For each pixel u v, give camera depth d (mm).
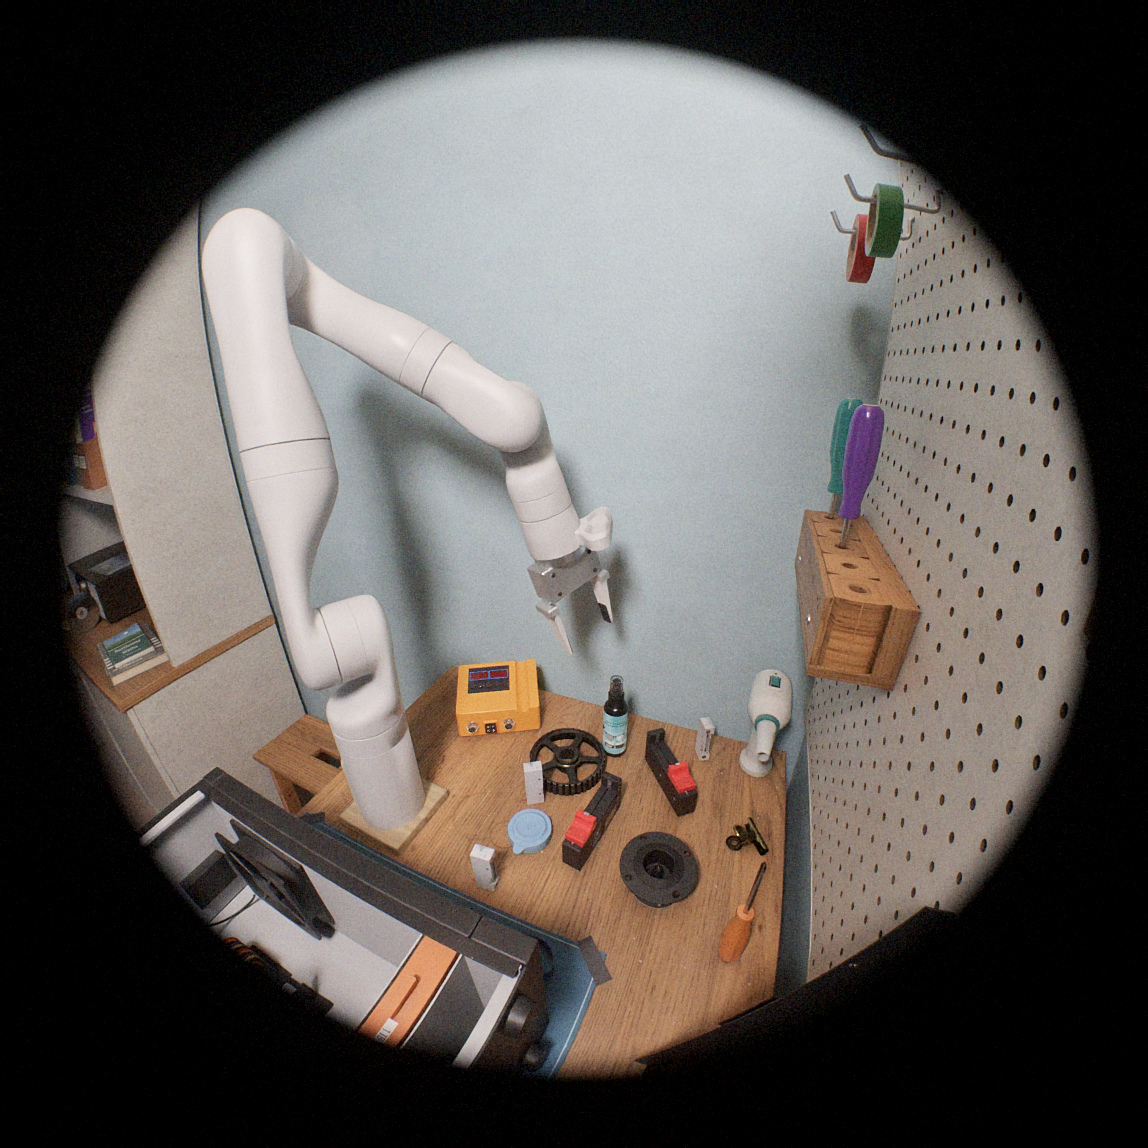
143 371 798
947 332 288
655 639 788
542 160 568
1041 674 154
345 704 526
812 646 337
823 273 506
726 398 604
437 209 646
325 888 389
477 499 819
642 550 734
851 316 512
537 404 477
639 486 696
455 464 808
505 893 526
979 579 220
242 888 476
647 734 705
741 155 486
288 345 409
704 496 665
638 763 721
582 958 454
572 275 616
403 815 587
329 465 458
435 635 997
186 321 861
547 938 475
